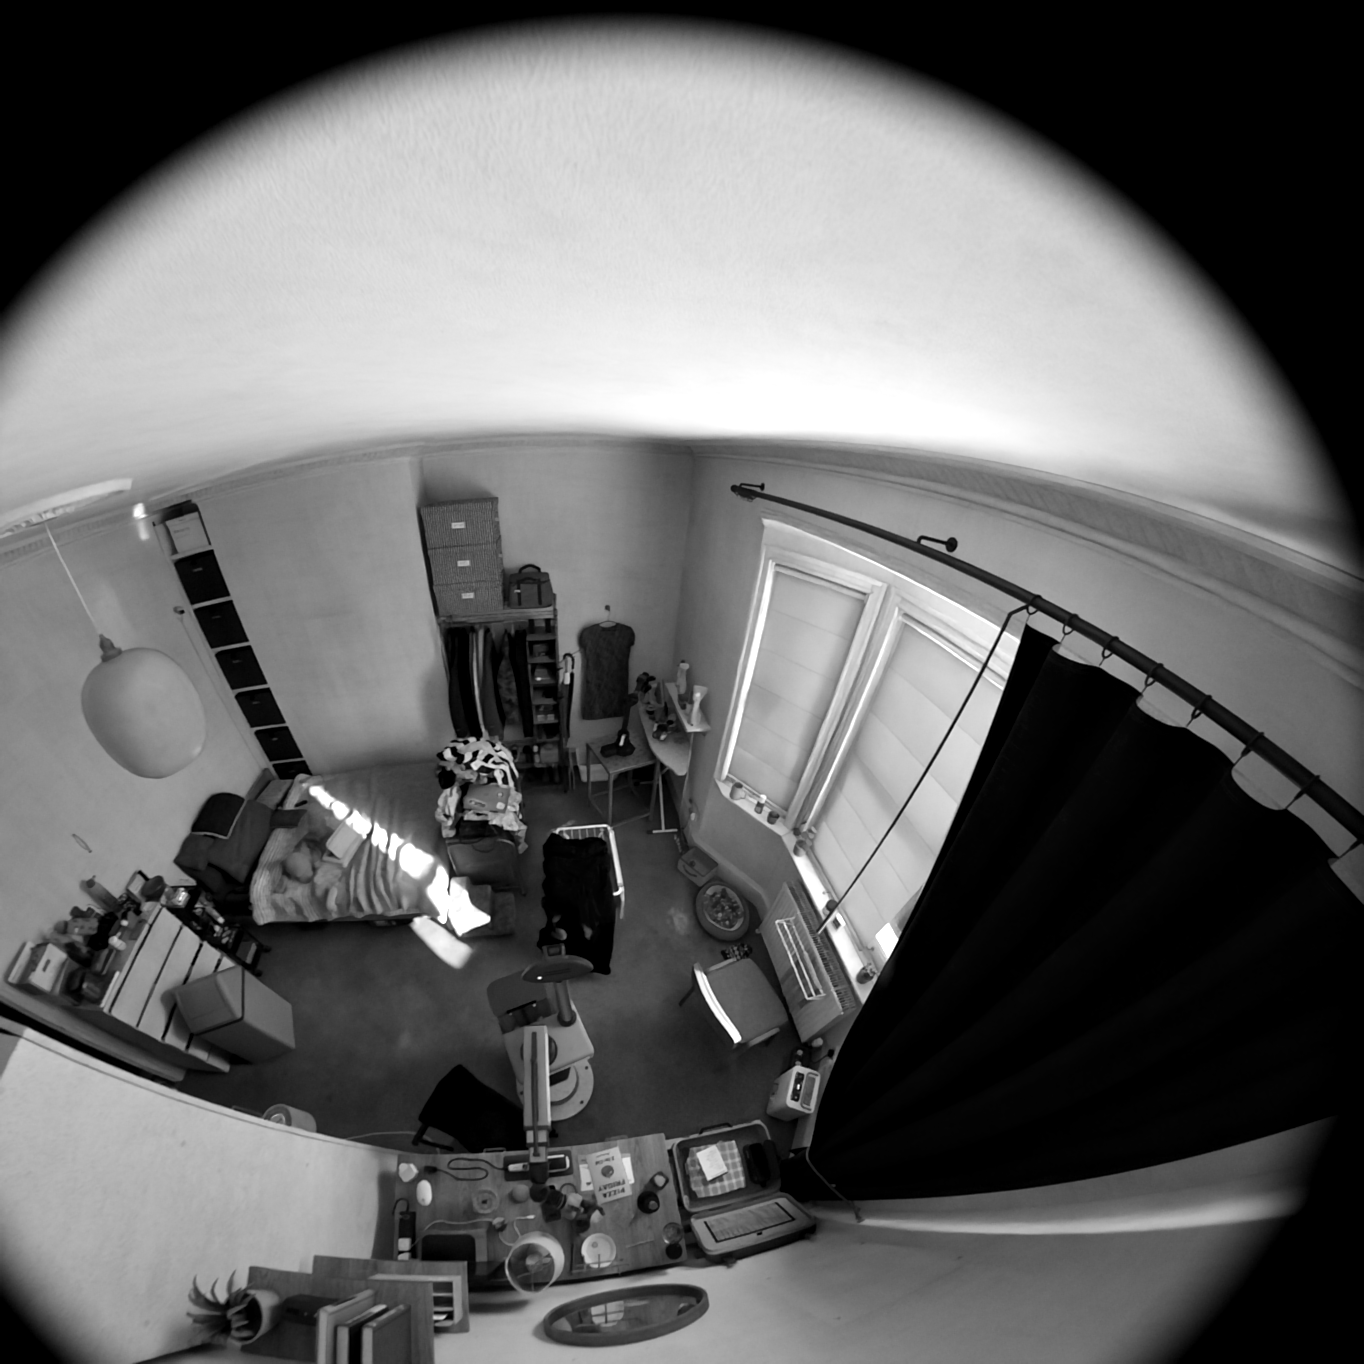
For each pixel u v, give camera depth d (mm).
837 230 118
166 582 2169
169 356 187
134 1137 503
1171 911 432
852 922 2209
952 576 969
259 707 3149
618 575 3328
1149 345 100
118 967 1517
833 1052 2181
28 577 1168
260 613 2617
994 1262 528
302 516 2253
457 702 3227
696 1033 2659
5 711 1144
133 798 2002
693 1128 2219
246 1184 747
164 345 167
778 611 2185
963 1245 669
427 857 2960
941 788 1558
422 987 2778
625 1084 2407
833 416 670
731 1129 1781
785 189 97
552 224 138
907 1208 1124
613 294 235
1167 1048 410
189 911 2081
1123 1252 333
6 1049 330
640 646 3818
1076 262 77
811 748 2429
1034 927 729
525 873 3570
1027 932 736
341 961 2846
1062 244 72
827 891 2425
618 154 86
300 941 2919
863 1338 462
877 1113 1117
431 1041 2511
